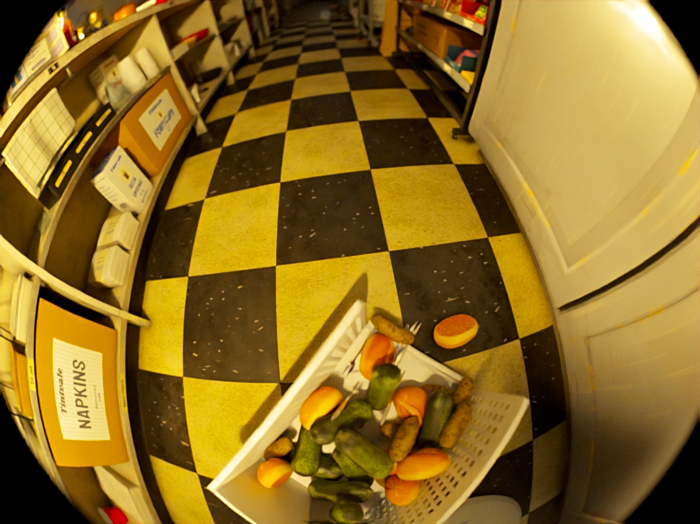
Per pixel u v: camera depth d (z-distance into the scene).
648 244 0.158
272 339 0.530
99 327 0.335
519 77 0.368
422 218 0.669
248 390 0.471
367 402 0.405
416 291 0.574
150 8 0.281
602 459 0.133
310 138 0.858
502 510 0.246
